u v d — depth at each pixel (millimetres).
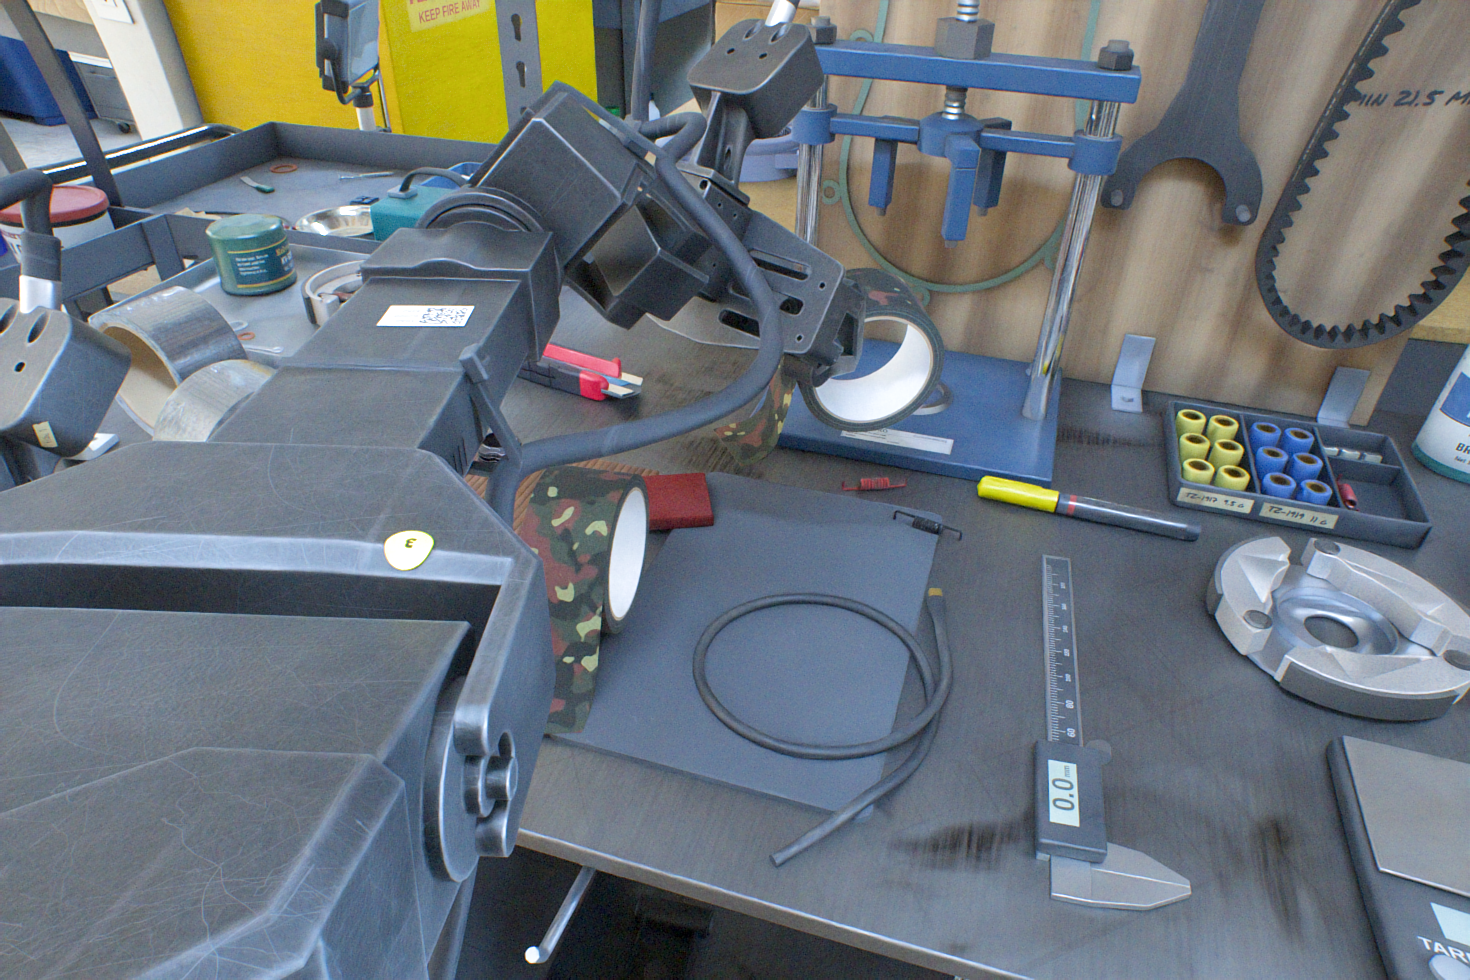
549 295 276
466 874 123
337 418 185
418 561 140
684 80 3850
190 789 86
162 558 140
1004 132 585
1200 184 648
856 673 482
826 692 471
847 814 407
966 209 577
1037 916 380
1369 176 616
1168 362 724
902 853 402
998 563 564
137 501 149
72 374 331
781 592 532
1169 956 366
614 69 3791
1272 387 710
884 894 387
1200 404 685
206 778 88
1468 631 490
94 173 947
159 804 84
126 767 96
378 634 125
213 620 128
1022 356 756
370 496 152
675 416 243
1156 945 370
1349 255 644
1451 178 606
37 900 73
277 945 71
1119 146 566
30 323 334
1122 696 478
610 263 397
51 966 67
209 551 140
